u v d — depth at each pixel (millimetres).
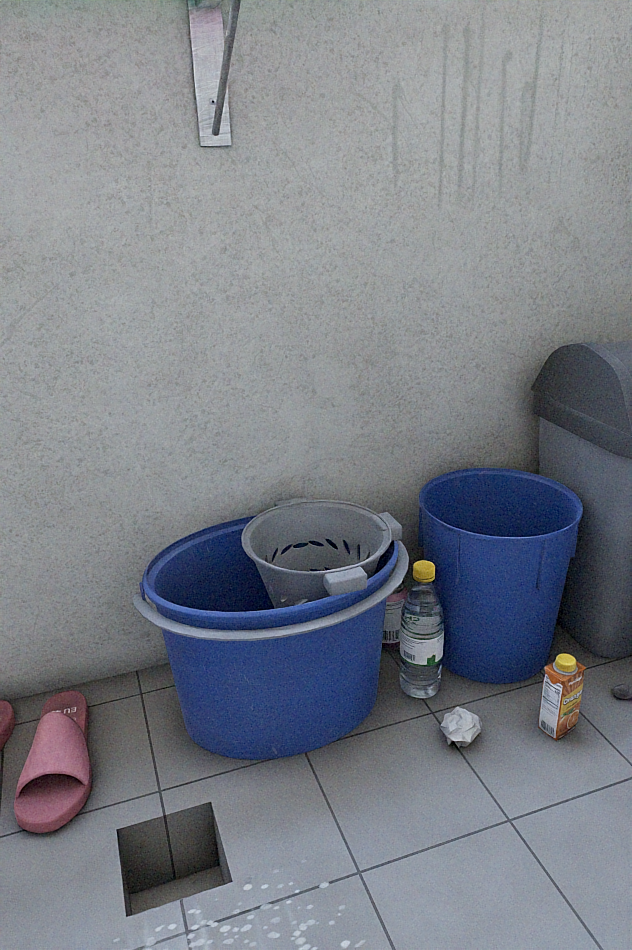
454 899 795
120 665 1157
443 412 1176
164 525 1088
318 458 1132
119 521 1062
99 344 957
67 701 1073
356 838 870
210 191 930
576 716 1007
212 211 940
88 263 915
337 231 1004
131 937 769
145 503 1065
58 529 1036
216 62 872
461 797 919
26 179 857
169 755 1001
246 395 1052
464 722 980
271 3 871
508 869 826
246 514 1127
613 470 1017
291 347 1047
